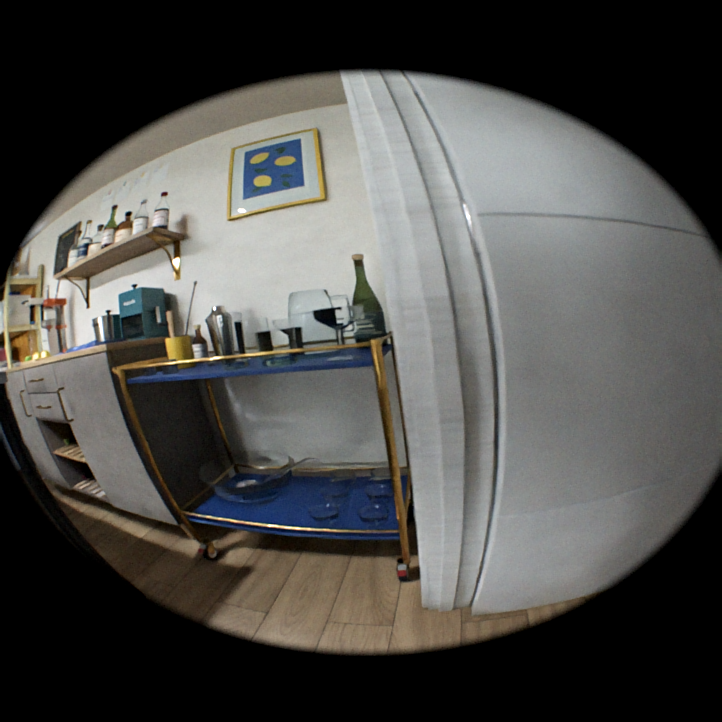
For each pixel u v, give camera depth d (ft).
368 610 1.837
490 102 0.909
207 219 3.449
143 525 3.135
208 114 2.467
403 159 1.180
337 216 3.268
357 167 3.106
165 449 2.950
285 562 2.671
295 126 3.030
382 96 1.079
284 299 3.524
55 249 3.928
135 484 2.657
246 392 3.798
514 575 1.401
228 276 3.556
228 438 3.971
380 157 1.225
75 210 3.712
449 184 1.219
